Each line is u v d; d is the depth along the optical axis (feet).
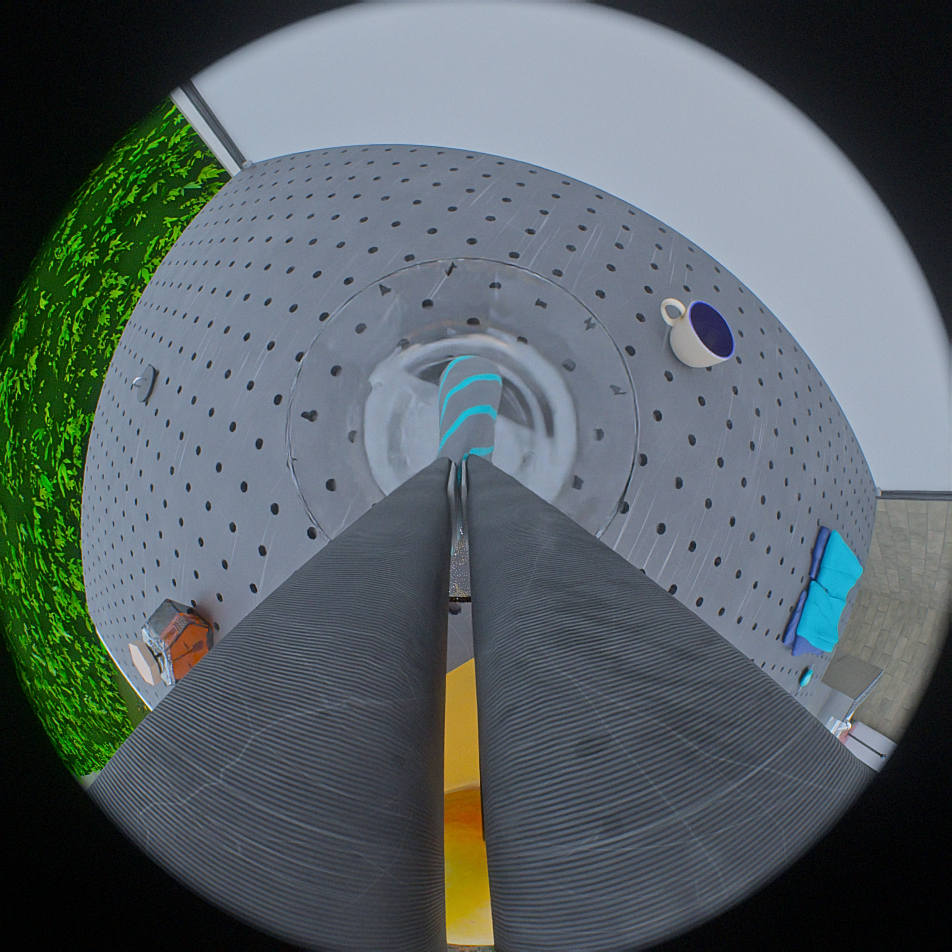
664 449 0.872
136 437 0.871
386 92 0.470
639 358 0.873
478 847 0.178
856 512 0.872
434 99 0.534
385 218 0.875
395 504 0.167
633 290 0.874
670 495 0.871
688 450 0.872
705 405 0.873
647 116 0.342
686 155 0.434
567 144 0.677
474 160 0.877
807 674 0.809
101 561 0.867
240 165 0.821
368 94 0.469
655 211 0.837
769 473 0.872
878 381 0.443
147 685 0.864
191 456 0.871
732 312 0.875
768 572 0.870
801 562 0.870
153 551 0.869
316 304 0.873
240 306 0.873
